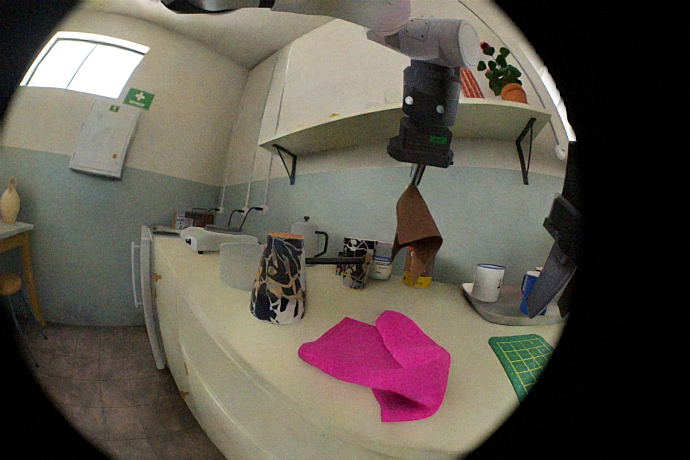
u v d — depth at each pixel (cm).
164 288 41.1
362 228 60.8
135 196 93.0
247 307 22.9
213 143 136.2
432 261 33.8
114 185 80.1
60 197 47.1
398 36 11.3
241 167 125.1
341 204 67.9
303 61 93.9
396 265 50.4
